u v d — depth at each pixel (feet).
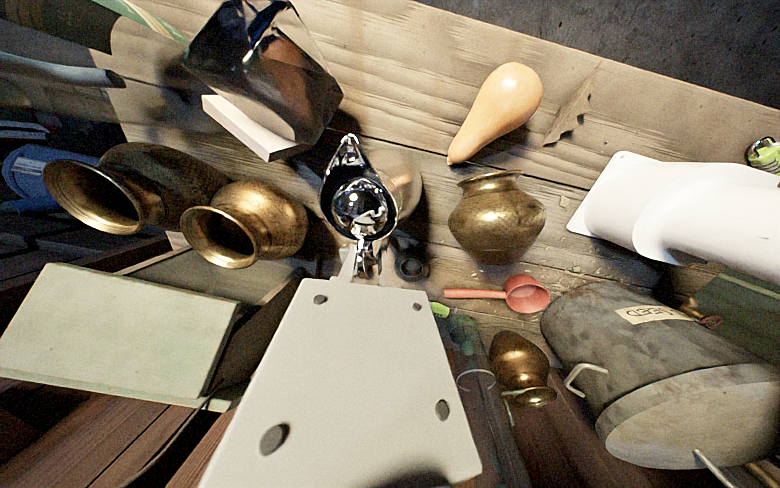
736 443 0.615
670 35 2.522
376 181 0.470
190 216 0.591
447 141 0.804
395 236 1.019
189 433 0.877
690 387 0.609
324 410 0.200
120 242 1.893
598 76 0.693
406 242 1.031
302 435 0.179
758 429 0.591
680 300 1.152
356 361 0.253
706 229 0.557
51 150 1.893
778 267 0.451
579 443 1.150
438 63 0.691
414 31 0.655
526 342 1.134
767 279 0.488
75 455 0.850
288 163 0.866
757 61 2.609
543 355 1.087
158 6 0.647
